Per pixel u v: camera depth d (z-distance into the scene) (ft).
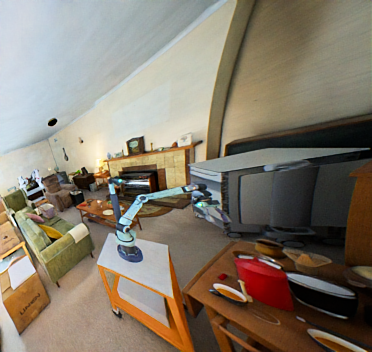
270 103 6.177
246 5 5.798
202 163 5.747
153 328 3.513
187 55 6.363
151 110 7.663
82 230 5.709
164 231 6.426
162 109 7.334
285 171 4.312
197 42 6.149
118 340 3.946
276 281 2.290
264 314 2.402
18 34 2.652
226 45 5.878
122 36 4.266
